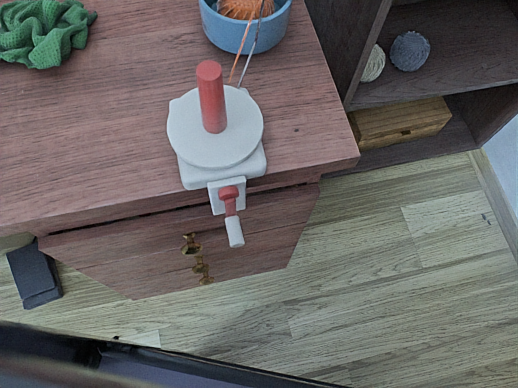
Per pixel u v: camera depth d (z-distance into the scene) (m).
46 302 1.084
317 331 1.096
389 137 1.178
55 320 1.084
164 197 0.441
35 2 0.512
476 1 1.017
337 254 1.181
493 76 0.925
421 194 1.263
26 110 0.468
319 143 0.463
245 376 0.433
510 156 1.161
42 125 0.460
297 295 1.132
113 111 0.470
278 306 1.119
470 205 1.254
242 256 0.866
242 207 0.489
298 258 1.173
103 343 0.442
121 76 0.490
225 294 1.127
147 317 1.096
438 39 0.962
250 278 1.146
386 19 0.980
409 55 0.871
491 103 1.148
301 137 0.465
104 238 0.574
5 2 0.531
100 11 0.530
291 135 0.466
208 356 1.063
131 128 0.462
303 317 1.109
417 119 1.147
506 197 1.206
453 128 1.269
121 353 0.438
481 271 1.174
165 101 0.478
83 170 0.440
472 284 1.159
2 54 0.462
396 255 1.185
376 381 1.052
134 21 0.524
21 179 0.434
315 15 0.889
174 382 0.436
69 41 0.474
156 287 0.957
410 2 1.003
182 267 0.833
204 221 0.603
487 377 1.063
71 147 0.451
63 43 0.467
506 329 1.112
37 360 0.120
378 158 1.218
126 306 1.105
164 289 1.000
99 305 1.103
